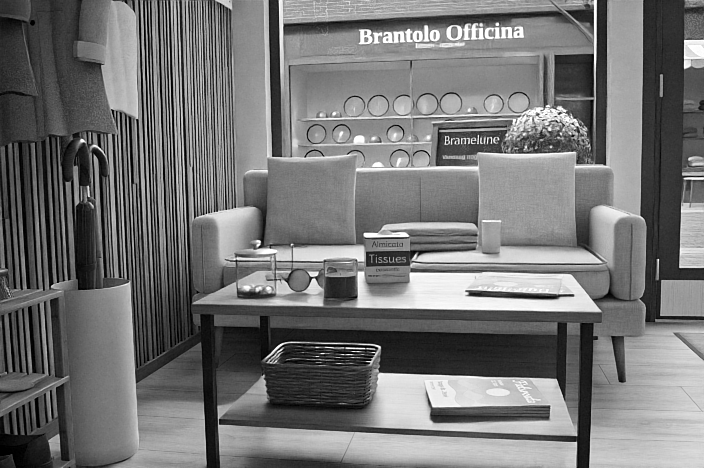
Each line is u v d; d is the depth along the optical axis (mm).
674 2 3158
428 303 1575
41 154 1962
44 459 1461
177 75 2860
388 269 1855
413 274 1988
